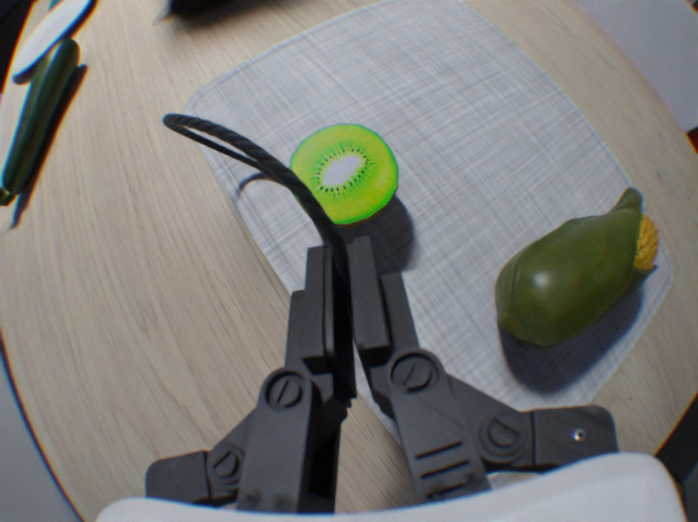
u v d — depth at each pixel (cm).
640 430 15.1
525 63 19.3
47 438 15.6
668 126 19.0
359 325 6.5
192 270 17.5
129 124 19.3
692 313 16.3
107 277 17.5
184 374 16.6
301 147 14.4
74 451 15.5
